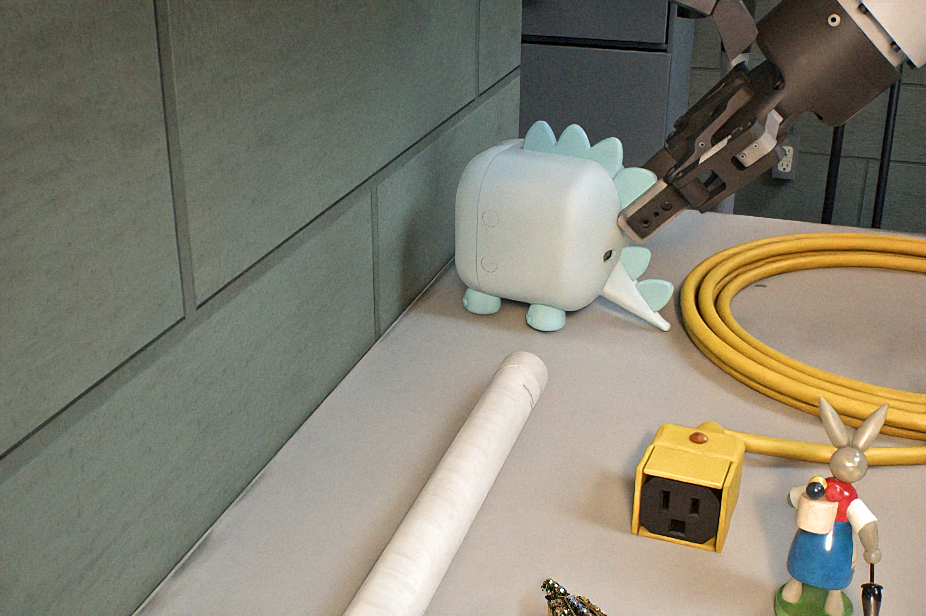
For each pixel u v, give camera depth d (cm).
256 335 51.5
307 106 53.6
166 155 42.1
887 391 57.1
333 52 55.7
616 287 66.6
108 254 39.3
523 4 254.3
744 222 86.3
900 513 49.9
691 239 82.7
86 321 38.6
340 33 56.2
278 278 53.0
